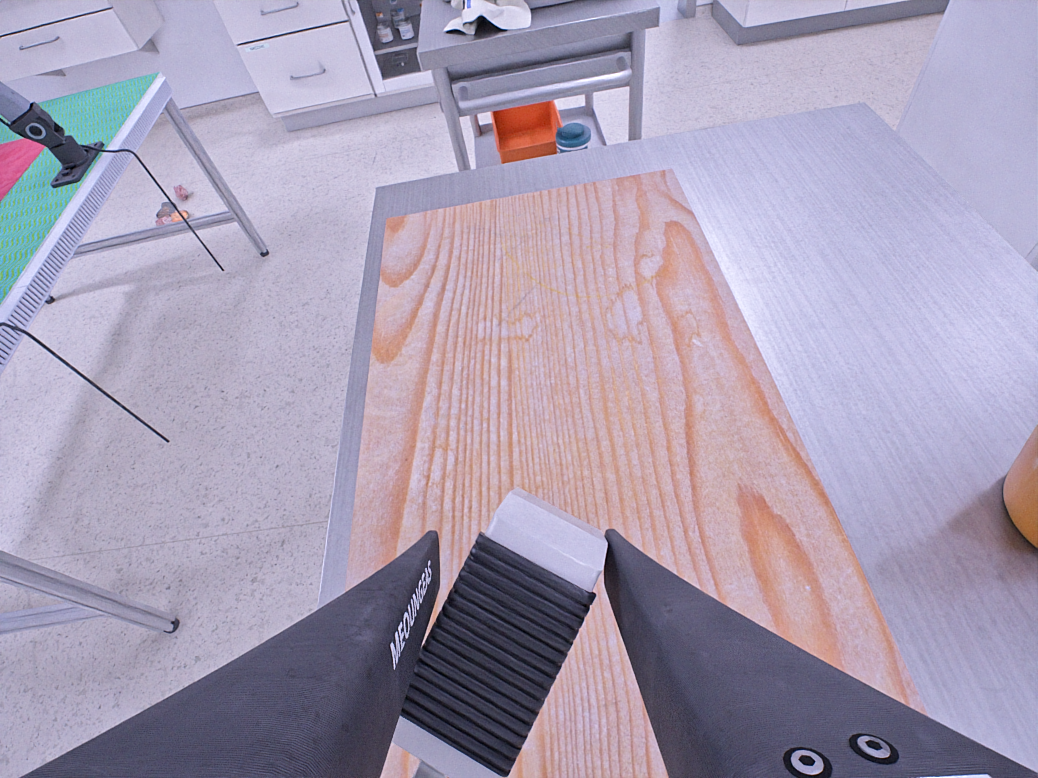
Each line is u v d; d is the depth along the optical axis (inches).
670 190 23.75
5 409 73.94
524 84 45.39
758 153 24.64
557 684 12.83
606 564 5.84
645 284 20.46
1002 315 17.36
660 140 26.45
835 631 12.62
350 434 18.36
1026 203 47.71
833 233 20.79
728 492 15.08
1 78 101.85
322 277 80.89
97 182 49.65
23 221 46.53
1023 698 11.33
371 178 96.10
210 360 73.56
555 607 4.93
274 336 74.54
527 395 18.14
